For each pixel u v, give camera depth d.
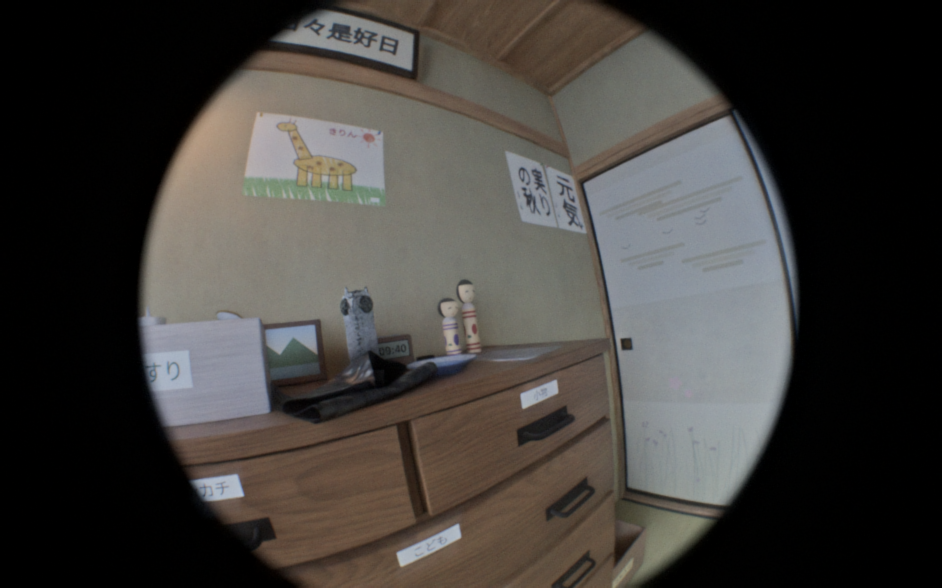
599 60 1.168
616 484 1.254
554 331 1.107
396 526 0.263
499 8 0.894
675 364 1.110
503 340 0.945
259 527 0.186
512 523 0.350
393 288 0.751
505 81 1.242
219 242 0.514
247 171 0.560
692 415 1.036
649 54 0.952
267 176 0.589
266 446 0.208
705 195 0.943
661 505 1.080
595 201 1.389
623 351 1.326
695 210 0.989
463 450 0.327
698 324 1.022
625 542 0.846
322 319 0.633
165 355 0.207
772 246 0.743
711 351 0.976
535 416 0.405
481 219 0.975
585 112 1.314
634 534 0.820
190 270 0.469
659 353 1.173
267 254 0.577
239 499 0.184
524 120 1.258
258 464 0.203
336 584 0.209
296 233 0.622
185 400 0.214
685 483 1.028
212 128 0.505
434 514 0.306
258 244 0.567
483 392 0.353
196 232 0.482
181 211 0.461
